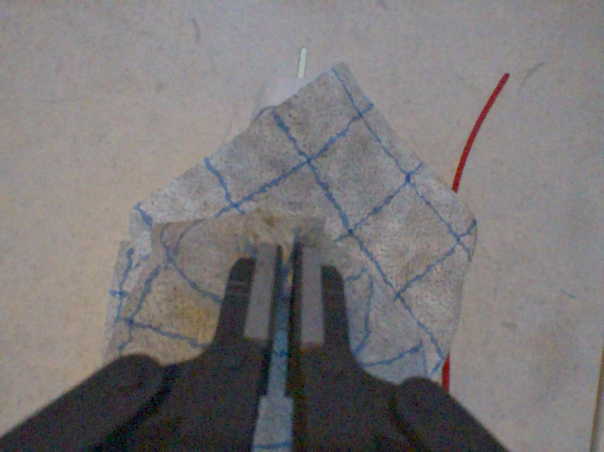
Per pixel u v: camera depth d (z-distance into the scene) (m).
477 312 0.233
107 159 0.229
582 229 0.255
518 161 0.261
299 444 0.087
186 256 0.152
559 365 0.231
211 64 0.252
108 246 0.217
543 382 0.228
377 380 0.086
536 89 0.277
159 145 0.235
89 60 0.243
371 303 0.153
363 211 0.207
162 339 0.173
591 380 0.231
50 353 0.201
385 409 0.081
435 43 0.277
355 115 0.206
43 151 0.226
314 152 0.189
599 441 0.225
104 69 0.242
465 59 0.276
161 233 0.168
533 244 0.248
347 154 0.197
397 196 0.213
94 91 0.238
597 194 0.263
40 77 0.236
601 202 0.261
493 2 0.292
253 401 0.073
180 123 0.240
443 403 0.078
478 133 0.263
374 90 0.262
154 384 0.074
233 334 0.091
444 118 0.263
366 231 0.209
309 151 0.188
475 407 0.220
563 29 0.294
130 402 0.070
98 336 0.206
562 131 0.271
